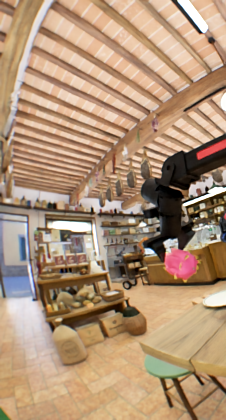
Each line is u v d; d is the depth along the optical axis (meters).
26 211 2.554
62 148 2.253
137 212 6.913
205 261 3.158
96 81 1.531
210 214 5.949
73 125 2.013
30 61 0.744
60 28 0.702
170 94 2.349
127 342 1.023
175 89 2.281
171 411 0.290
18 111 1.086
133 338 1.121
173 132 3.312
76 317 0.943
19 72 0.636
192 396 0.425
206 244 3.666
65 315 0.791
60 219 3.748
